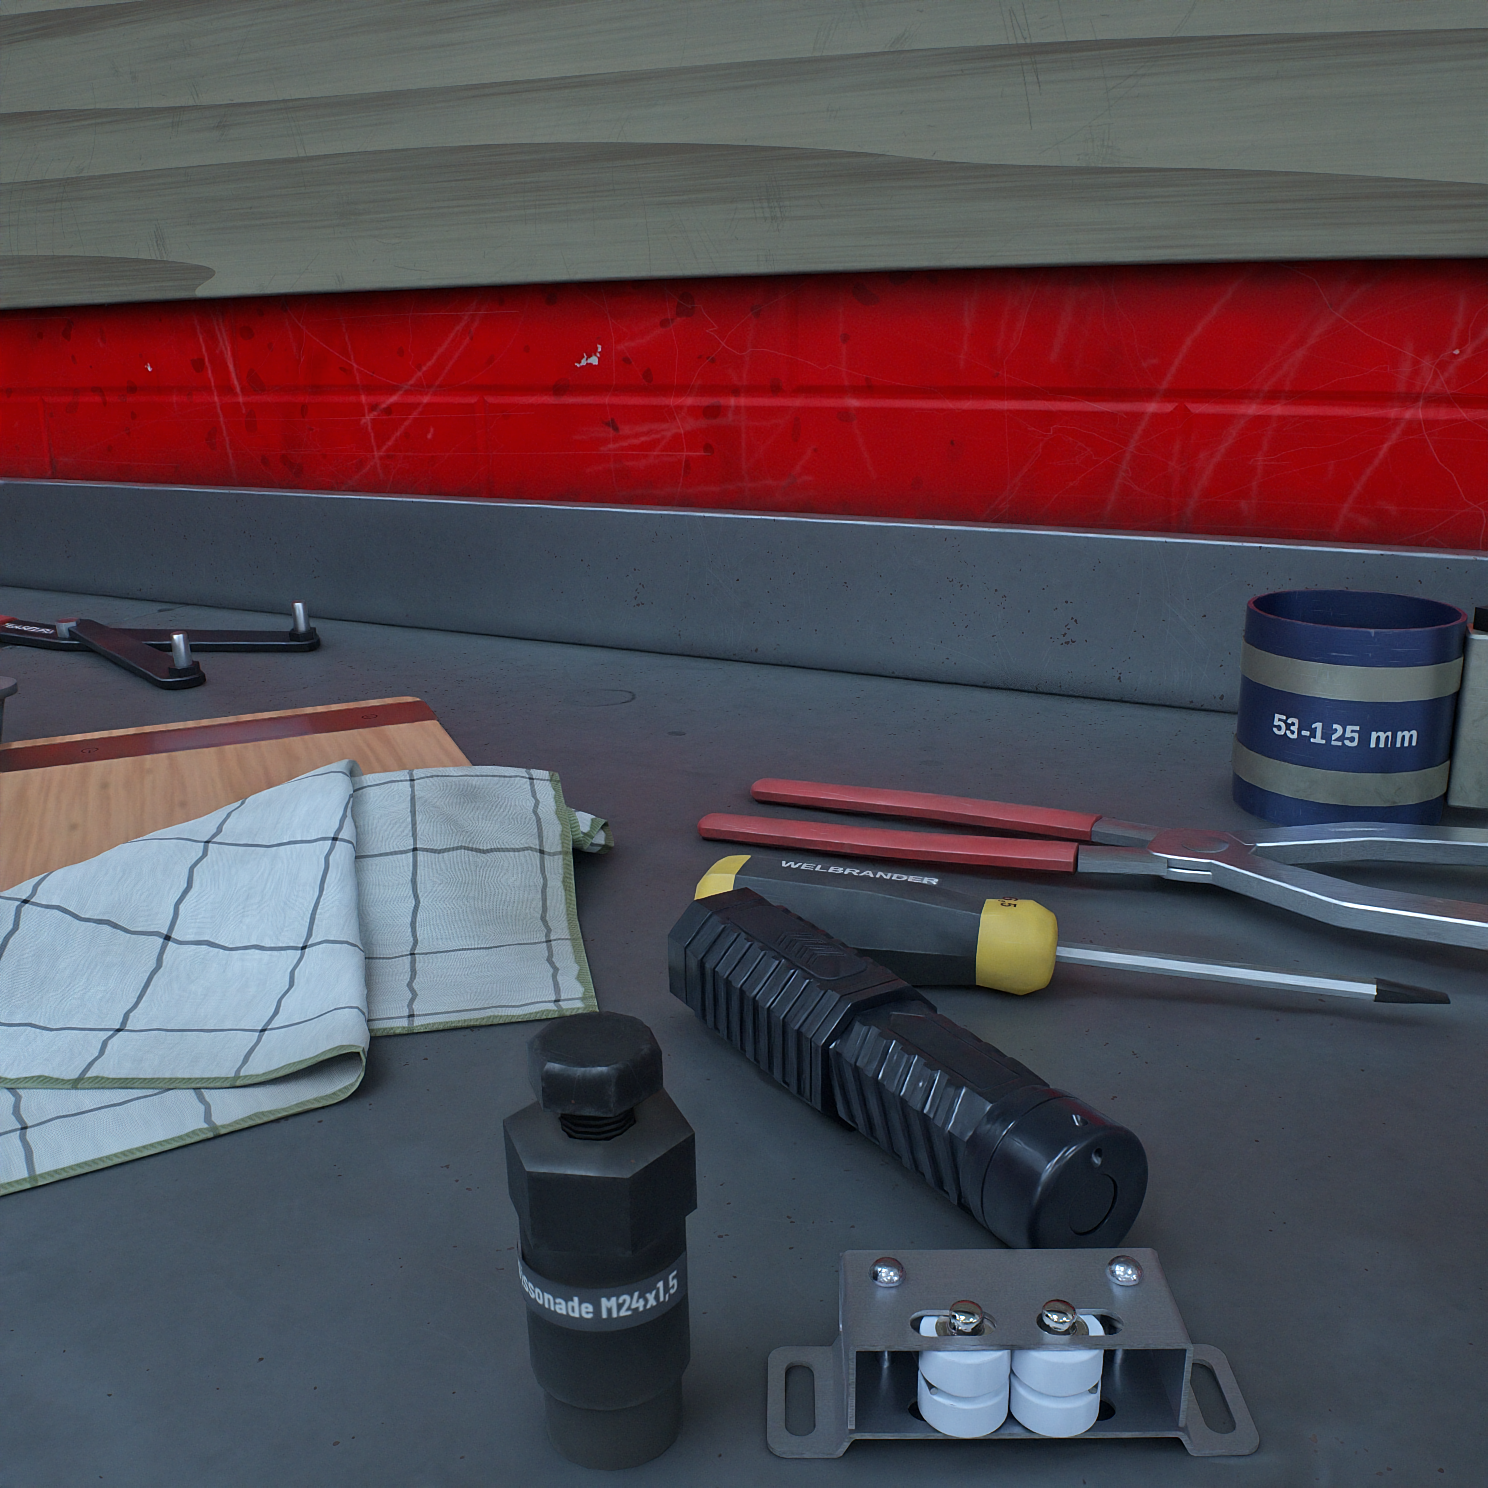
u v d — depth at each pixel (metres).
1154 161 0.611
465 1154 0.321
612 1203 0.213
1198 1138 0.321
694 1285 0.276
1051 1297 0.236
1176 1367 0.231
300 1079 0.352
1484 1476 0.224
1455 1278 0.271
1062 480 0.683
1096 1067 0.353
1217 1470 0.228
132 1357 0.258
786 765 0.595
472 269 0.791
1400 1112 0.329
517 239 0.772
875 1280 0.240
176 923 0.410
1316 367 0.617
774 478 0.755
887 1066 0.304
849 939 0.389
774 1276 0.278
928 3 0.637
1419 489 0.610
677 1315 0.228
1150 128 0.608
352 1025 0.360
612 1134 0.220
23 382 1.018
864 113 0.664
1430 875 0.466
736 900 0.375
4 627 0.867
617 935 0.435
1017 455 0.690
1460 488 0.603
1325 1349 0.254
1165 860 0.451
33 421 1.023
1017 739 0.624
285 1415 0.244
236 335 0.908
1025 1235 0.265
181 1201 0.305
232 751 0.572
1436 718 0.493
